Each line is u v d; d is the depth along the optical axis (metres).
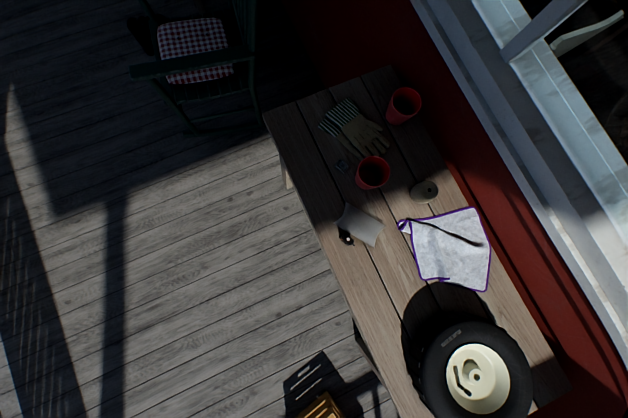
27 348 1.430
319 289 1.537
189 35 1.274
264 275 1.539
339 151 0.900
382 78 0.954
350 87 0.943
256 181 1.631
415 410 0.774
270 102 1.724
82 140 1.633
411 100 0.873
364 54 1.160
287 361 1.465
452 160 0.924
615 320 0.632
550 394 0.796
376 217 0.866
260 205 1.608
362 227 0.859
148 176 1.611
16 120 1.638
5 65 1.695
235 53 1.060
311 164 0.888
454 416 0.679
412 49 0.882
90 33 1.756
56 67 1.706
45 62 1.709
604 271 0.621
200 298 1.504
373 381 1.465
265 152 1.665
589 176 0.637
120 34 1.764
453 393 0.703
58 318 1.459
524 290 0.863
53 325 1.453
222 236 1.567
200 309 1.494
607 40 1.730
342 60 1.363
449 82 0.790
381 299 0.823
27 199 1.561
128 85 1.706
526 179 0.684
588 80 1.841
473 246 0.836
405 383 0.785
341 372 1.466
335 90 0.938
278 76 1.758
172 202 1.590
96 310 1.473
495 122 0.708
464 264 0.849
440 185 0.894
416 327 0.813
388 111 0.879
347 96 0.936
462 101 0.775
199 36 1.279
